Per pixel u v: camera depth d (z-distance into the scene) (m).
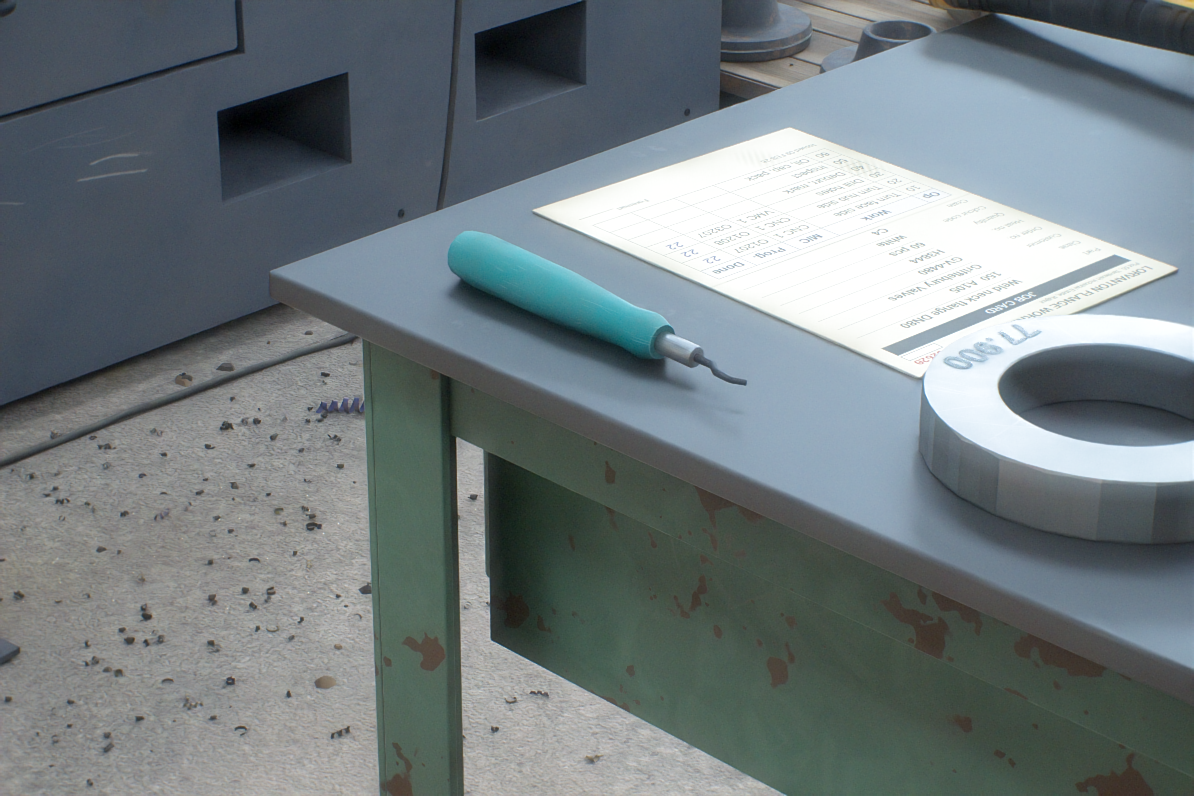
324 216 2.953
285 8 2.820
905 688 0.954
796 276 1.020
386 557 1.073
